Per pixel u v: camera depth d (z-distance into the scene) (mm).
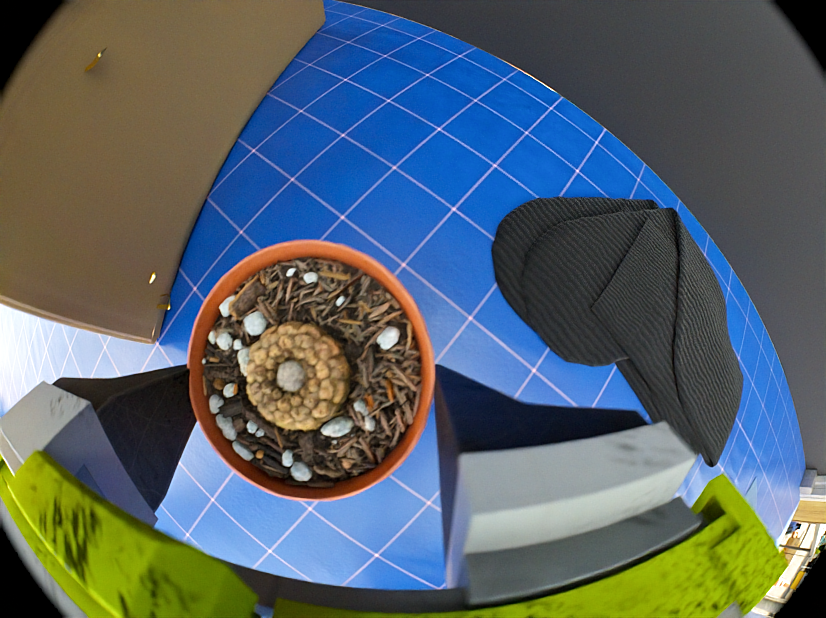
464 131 189
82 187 68
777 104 58
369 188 175
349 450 89
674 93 129
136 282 120
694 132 140
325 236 168
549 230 170
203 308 89
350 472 88
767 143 88
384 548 136
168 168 122
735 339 175
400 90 194
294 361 85
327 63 199
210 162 157
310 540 134
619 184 191
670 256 160
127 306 116
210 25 94
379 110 189
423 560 136
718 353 154
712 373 151
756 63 52
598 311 154
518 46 188
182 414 78
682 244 160
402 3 202
